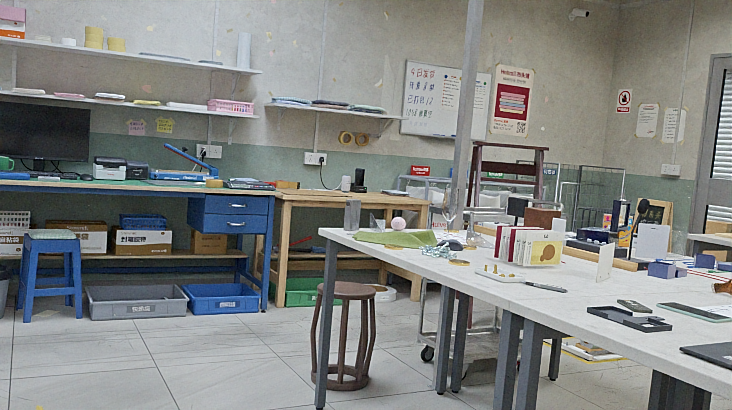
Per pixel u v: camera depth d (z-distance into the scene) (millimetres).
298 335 3719
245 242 4724
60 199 4129
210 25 4428
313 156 4850
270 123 4704
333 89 4898
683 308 1641
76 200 4173
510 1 5549
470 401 2943
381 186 5187
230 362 3187
